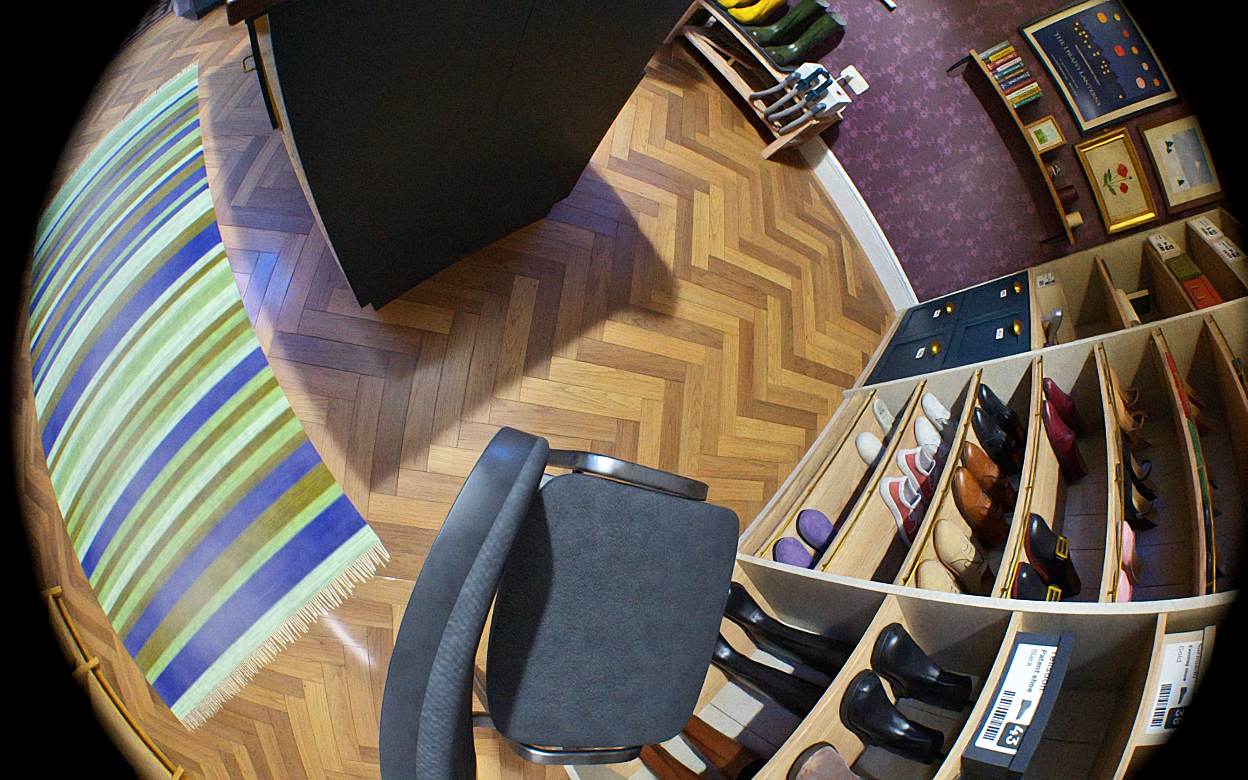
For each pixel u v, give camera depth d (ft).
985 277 4.819
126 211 1.363
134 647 1.003
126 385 1.527
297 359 2.546
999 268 4.530
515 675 1.651
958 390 3.845
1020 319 3.413
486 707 1.900
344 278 2.791
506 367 3.368
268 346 2.420
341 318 2.759
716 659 3.288
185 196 1.871
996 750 0.841
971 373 3.599
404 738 0.544
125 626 1.008
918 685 1.903
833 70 4.538
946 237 5.011
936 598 1.911
